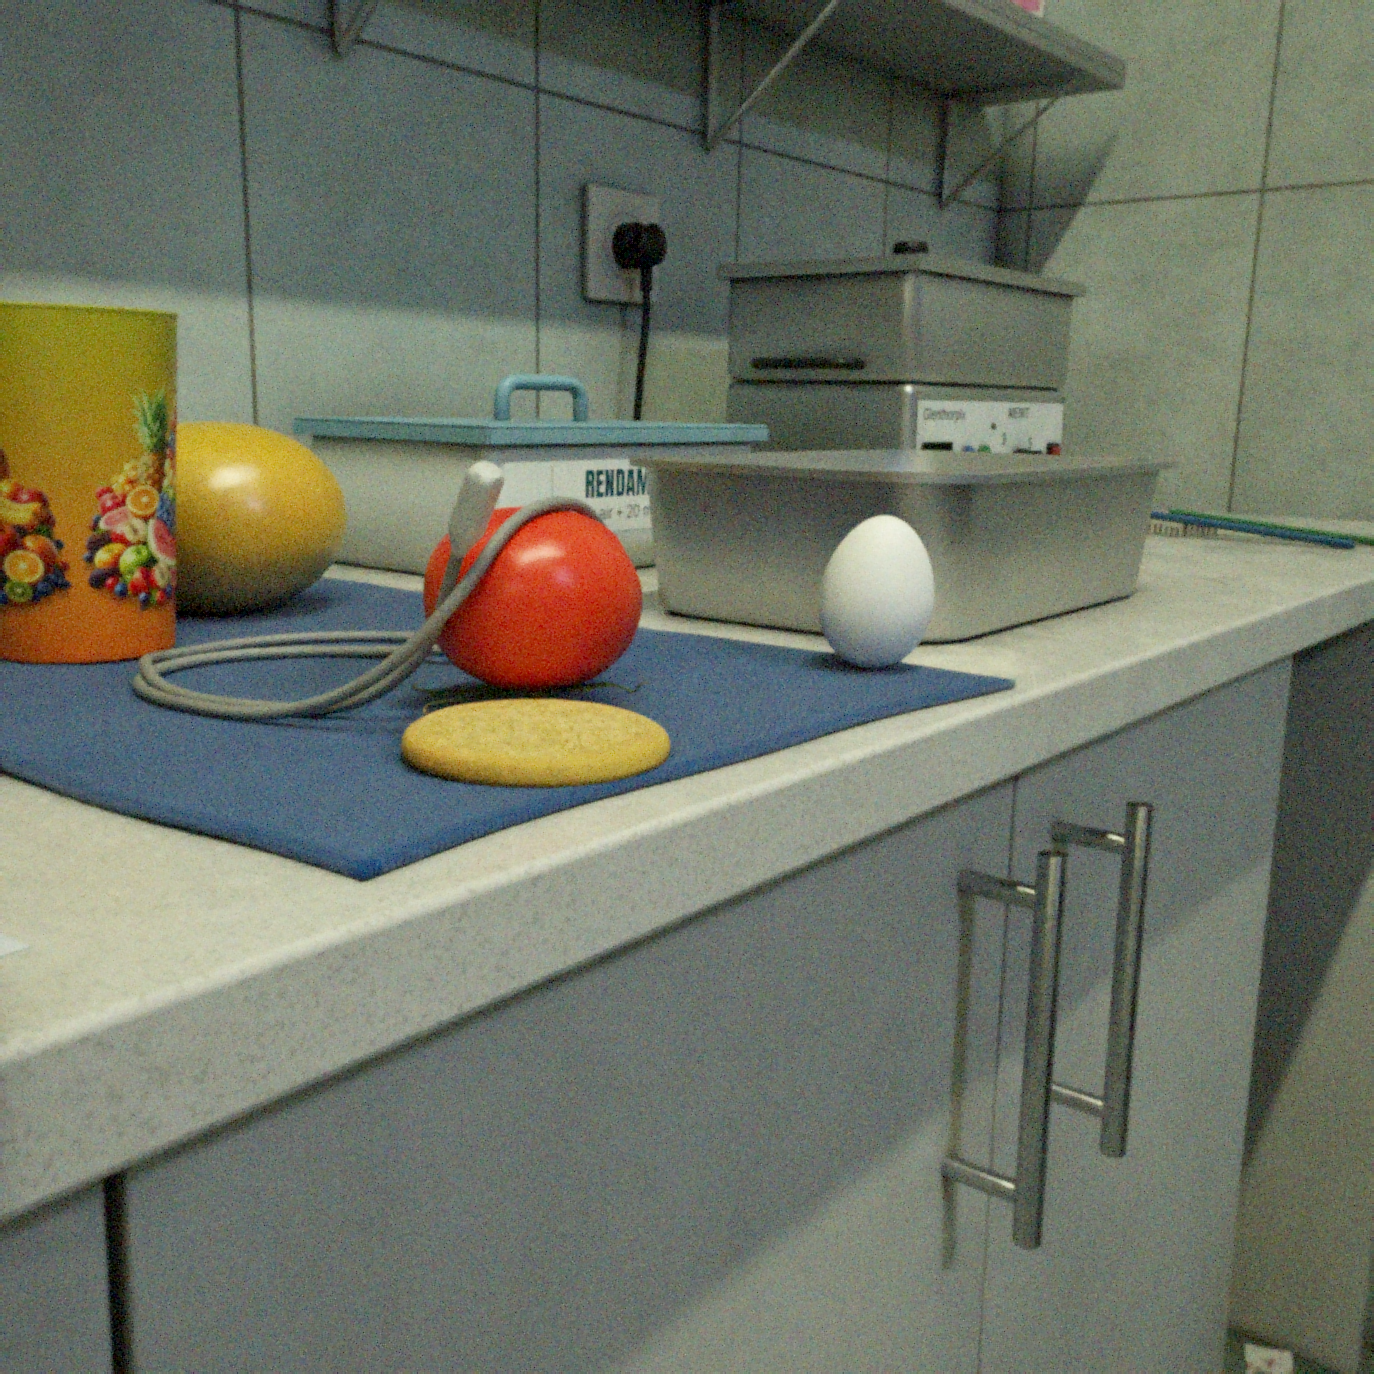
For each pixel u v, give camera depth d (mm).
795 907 480
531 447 780
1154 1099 826
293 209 878
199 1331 308
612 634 434
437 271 974
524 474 778
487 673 431
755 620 649
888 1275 576
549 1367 407
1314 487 1442
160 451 521
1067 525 682
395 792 356
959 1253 630
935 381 999
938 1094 591
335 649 540
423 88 945
